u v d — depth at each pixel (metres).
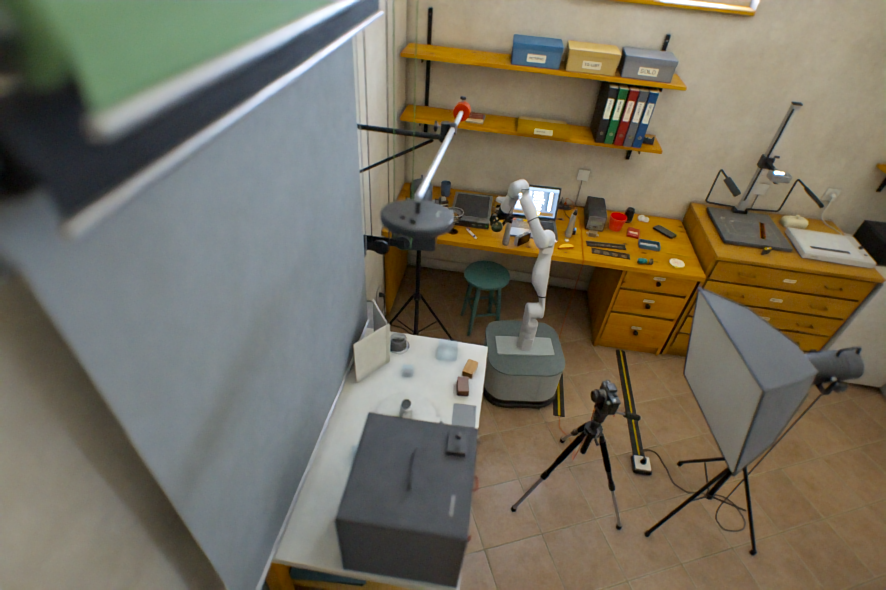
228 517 1.174
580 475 2.631
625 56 2.585
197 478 1.003
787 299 2.921
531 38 2.695
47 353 0.769
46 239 0.578
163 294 0.806
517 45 2.604
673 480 2.648
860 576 2.327
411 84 3.057
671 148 3.075
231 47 0.587
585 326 3.564
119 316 0.715
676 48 2.715
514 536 2.354
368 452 1.458
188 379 0.916
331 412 1.927
